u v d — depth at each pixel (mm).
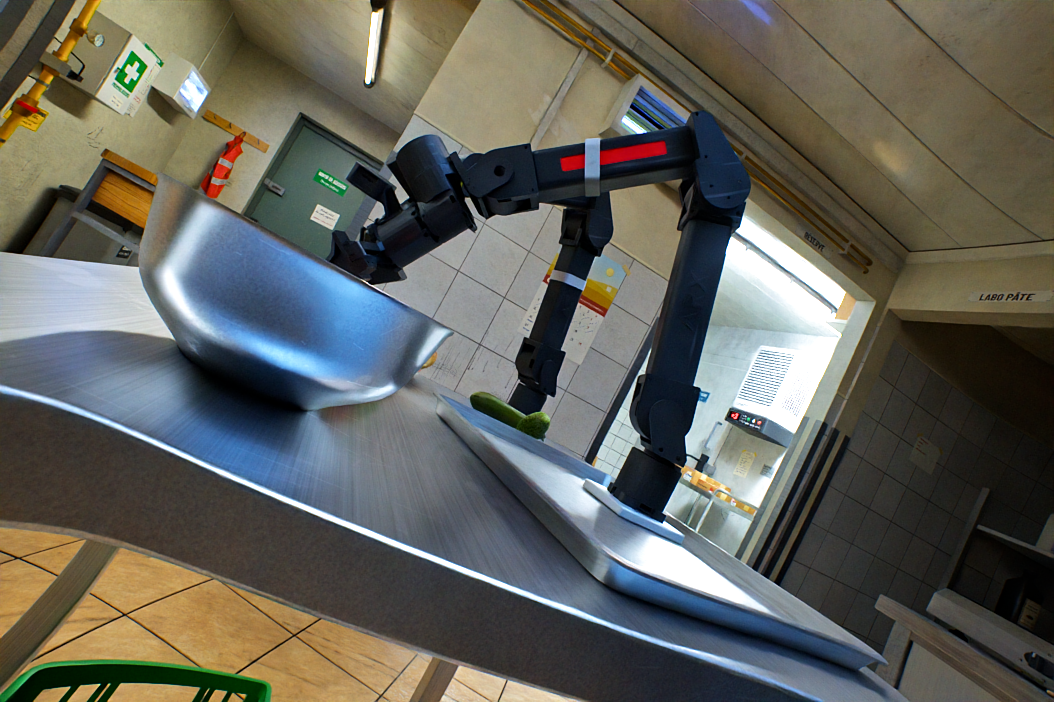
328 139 4974
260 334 271
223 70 4534
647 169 637
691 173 660
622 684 252
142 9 3202
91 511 183
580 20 2096
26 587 1308
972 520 2944
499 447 603
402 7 2902
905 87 1778
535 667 238
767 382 4300
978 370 2927
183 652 1285
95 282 364
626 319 2249
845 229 2545
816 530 2650
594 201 966
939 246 2486
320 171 4998
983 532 2984
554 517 354
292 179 4932
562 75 2092
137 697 1154
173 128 4235
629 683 253
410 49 3335
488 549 265
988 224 2198
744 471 4470
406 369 333
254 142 4659
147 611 1350
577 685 245
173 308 275
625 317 2247
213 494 194
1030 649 1294
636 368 2278
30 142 2985
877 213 2507
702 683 266
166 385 247
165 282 271
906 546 2862
